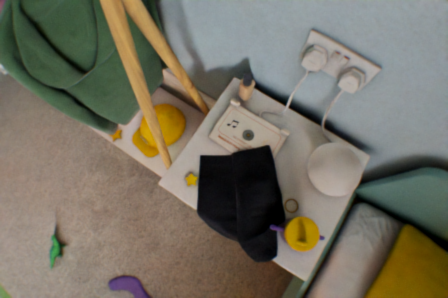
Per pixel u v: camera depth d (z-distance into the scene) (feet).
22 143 3.853
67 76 1.474
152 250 3.442
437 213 2.064
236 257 3.422
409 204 2.265
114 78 1.906
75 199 3.621
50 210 3.573
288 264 1.888
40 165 3.756
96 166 3.756
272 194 1.971
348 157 1.716
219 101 2.247
